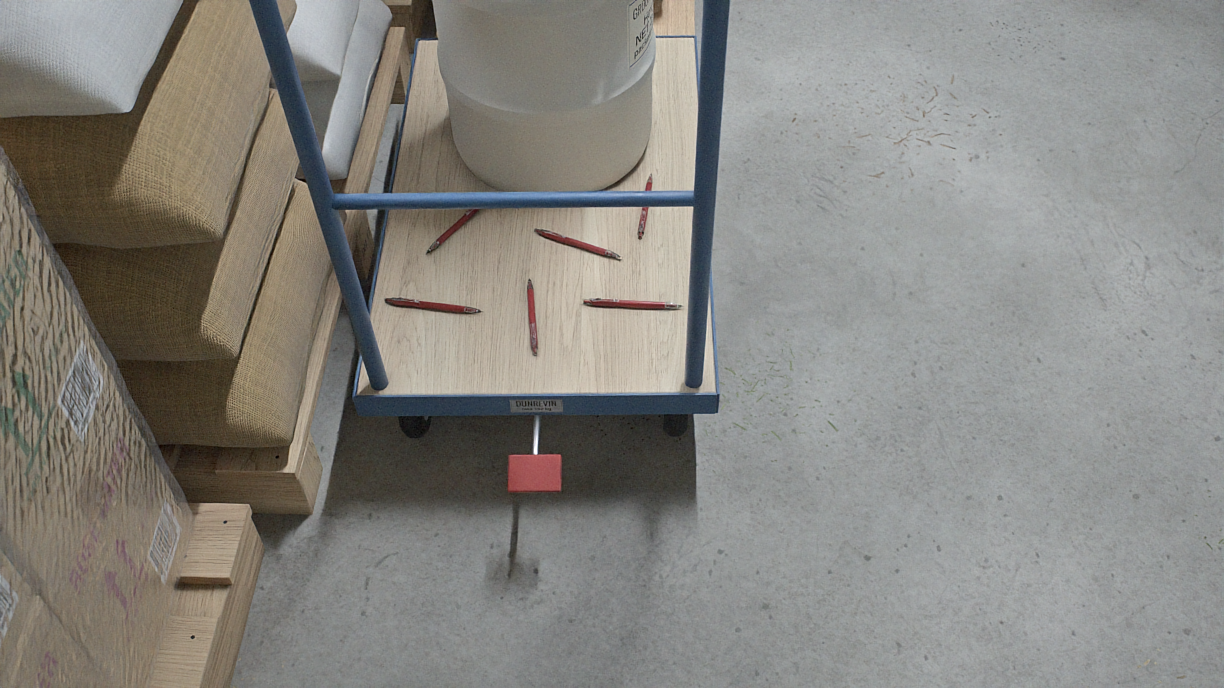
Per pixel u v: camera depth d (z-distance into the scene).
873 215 2.114
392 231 1.829
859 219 2.108
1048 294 1.990
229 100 1.421
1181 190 2.143
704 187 1.319
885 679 1.569
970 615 1.625
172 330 1.441
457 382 1.642
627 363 1.659
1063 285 2.002
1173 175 2.168
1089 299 1.982
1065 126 2.257
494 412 1.652
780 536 1.706
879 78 2.355
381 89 2.173
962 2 2.510
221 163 1.374
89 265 1.412
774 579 1.663
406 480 1.776
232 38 1.464
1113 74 2.352
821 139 2.243
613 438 1.818
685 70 2.067
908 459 1.786
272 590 1.664
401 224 1.838
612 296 1.738
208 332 1.455
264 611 1.644
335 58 1.823
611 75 1.717
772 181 2.173
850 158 2.209
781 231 2.092
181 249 1.463
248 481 1.678
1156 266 2.027
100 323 1.429
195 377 1.568
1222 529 1.703
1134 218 2.100
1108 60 2.380
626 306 1.719
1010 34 2.438
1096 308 1.969
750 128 2.266
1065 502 1.735
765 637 1.609
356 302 1.484
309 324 1.748
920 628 1.614
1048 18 2.471
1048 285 2.003
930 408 1.845
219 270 1.490
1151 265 2.028
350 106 2.030
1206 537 1.695
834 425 1.828
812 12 2.495
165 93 1.344
